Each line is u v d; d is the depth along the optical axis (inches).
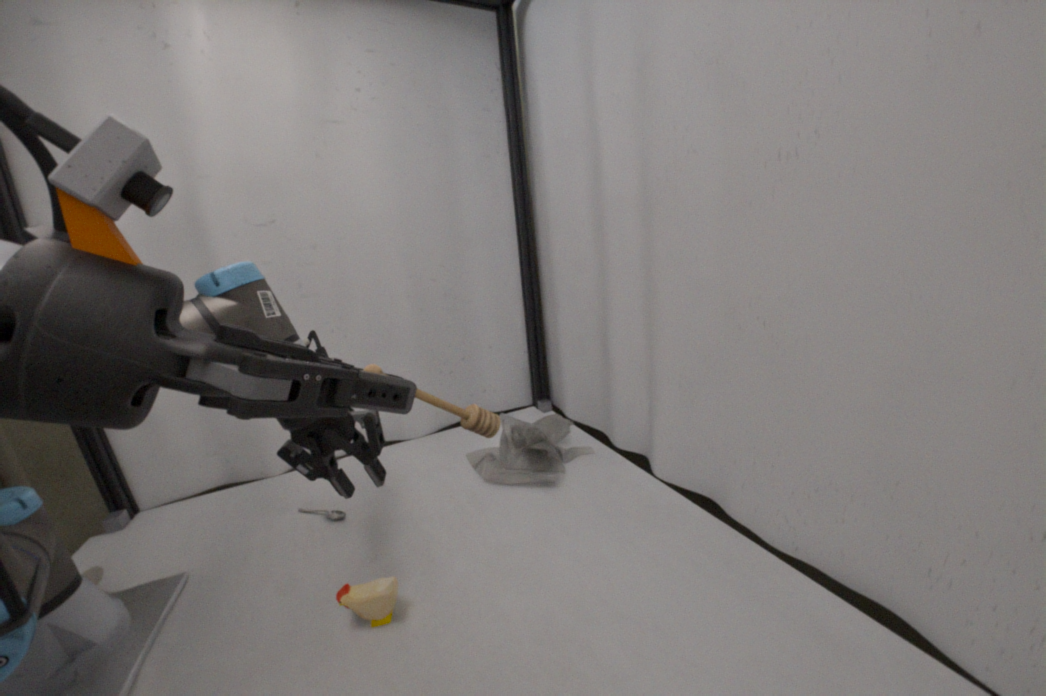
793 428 15.64
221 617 16.25
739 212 16.23
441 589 17.20
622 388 26.97
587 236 27.80
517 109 30.65
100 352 4.69
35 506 12.91
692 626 14.11
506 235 34.63
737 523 22.27
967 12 8.71
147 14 20.68
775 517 17.10
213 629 15.62
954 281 10.34
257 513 24.29
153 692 12.87
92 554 20.90
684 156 18.02
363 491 26.02
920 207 10.67
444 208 31.80
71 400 4.68
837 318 13.47
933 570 11.82
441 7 28.26
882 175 11.32
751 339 16.90
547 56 26.70
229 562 19.82
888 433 12.63
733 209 16.53
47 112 19.44
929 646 13.81
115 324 4.81
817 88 12.28
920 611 12.32
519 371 38.05
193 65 22.10
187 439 26.50
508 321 36.57
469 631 14.95
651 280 22.10
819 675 11.66
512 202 34.04
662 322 21.50
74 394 4.66
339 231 28.70
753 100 14.49
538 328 35.86
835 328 13.60
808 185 13.28
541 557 18.62
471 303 35.01
